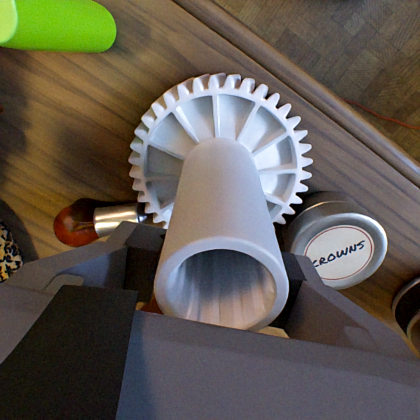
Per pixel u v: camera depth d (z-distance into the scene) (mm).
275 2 671
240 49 123
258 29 698
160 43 121
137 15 116
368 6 672
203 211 68
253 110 116
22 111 135
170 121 124
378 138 138
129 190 153
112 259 72
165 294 65
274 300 65
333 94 131
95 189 153
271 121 123
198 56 123
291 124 118
